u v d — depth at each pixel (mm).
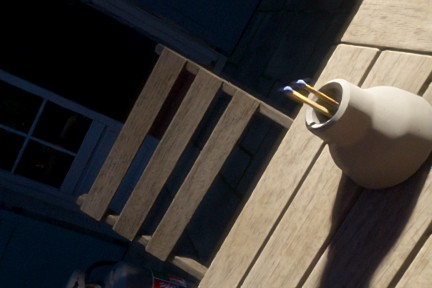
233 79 2713
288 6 2424
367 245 326
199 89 859
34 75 10464
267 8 2699
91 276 3166
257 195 494
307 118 331
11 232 2881
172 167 897
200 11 2757
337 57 465
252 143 2131
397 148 301
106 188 932
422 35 365
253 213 486
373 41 421
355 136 308
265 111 856
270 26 2536
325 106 338
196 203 900
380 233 320
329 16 1975
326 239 370
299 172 440
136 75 6096
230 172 2215
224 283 480
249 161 2084
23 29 10062
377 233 323
